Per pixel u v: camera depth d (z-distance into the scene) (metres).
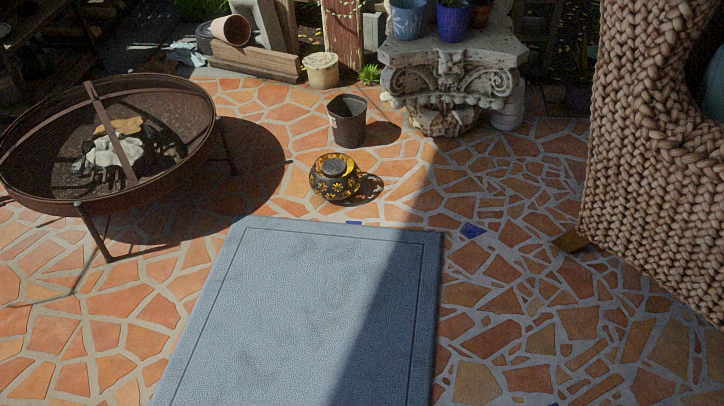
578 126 2.291
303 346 1.581
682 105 1.276
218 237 1.916
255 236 1.903
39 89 2.528
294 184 2.100
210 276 1.782
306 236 1.893
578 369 1.501
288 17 2.623
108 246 1.907
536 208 1.953
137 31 3.099
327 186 1.920
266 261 1.819
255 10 2.530
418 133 2.301
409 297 1.690
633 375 1.482
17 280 1.811
